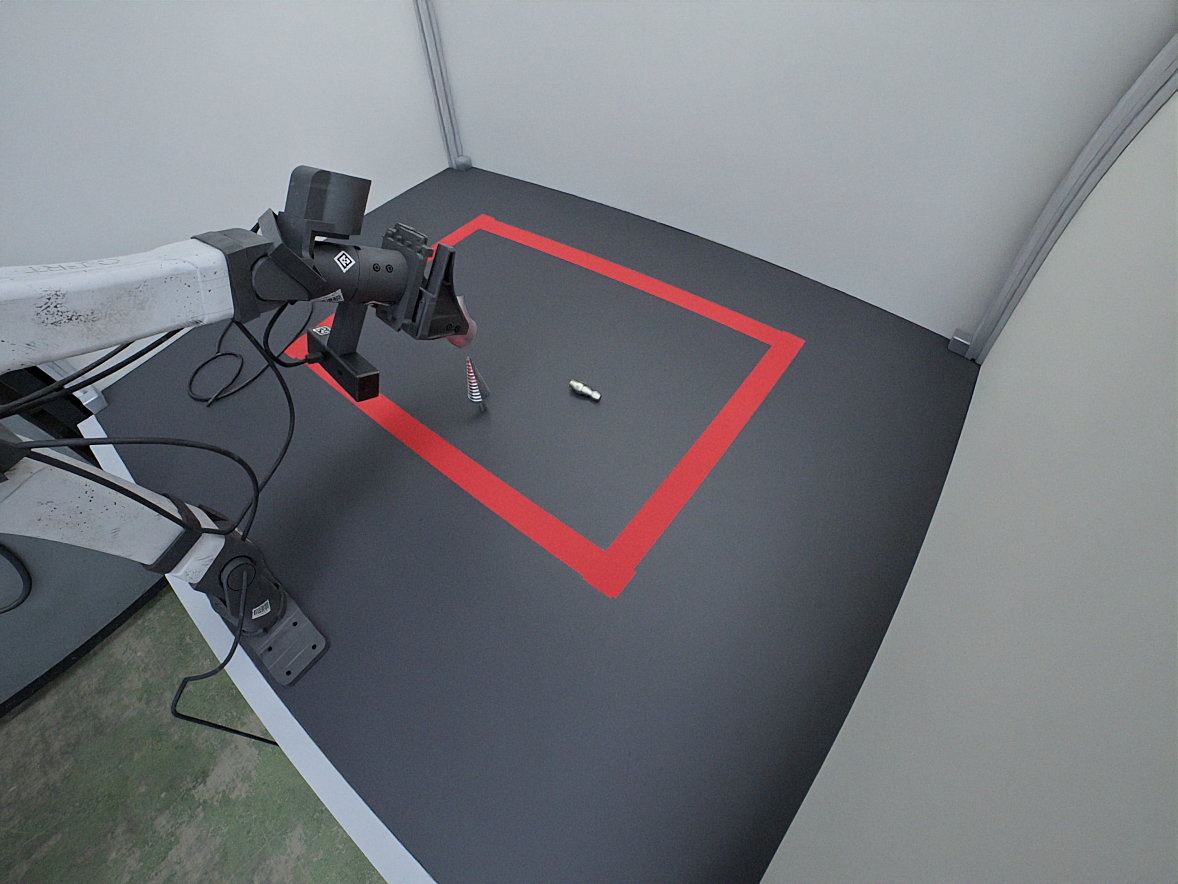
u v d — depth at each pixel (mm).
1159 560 171
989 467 450
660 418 722
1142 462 208
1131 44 475
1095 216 469
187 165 797
